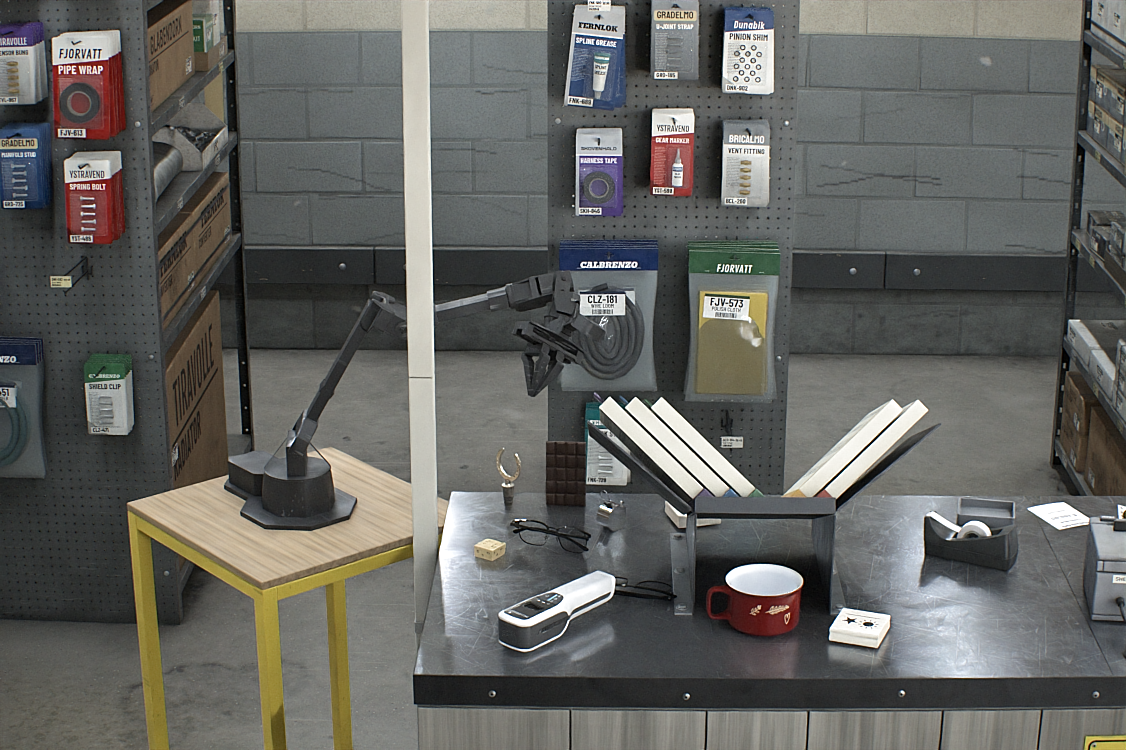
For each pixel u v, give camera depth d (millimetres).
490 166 7426
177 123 6014
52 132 4943
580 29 4725
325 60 7313
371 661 5175
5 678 5043
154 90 5147
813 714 2939
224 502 3754
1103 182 7382
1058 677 2913
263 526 3637
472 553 3357
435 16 7252
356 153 7421
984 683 2918
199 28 5690
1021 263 7450
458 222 7496
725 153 4853
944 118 7323
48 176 4929
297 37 7288
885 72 7275
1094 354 5961
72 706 4908
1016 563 3310
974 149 7357
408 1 3091
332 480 3717
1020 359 7571
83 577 5330
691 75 4758
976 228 7452
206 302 5881
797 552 3360
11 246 5040
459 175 7439
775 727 2947
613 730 2955
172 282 5355
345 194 7473
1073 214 6247
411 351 3272
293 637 5304
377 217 7497
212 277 5806
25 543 5303
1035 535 3422
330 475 3702
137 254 5040
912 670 2942
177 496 3781
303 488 3649
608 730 2955
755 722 2945
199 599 5524
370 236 7521
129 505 3743
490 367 7468
